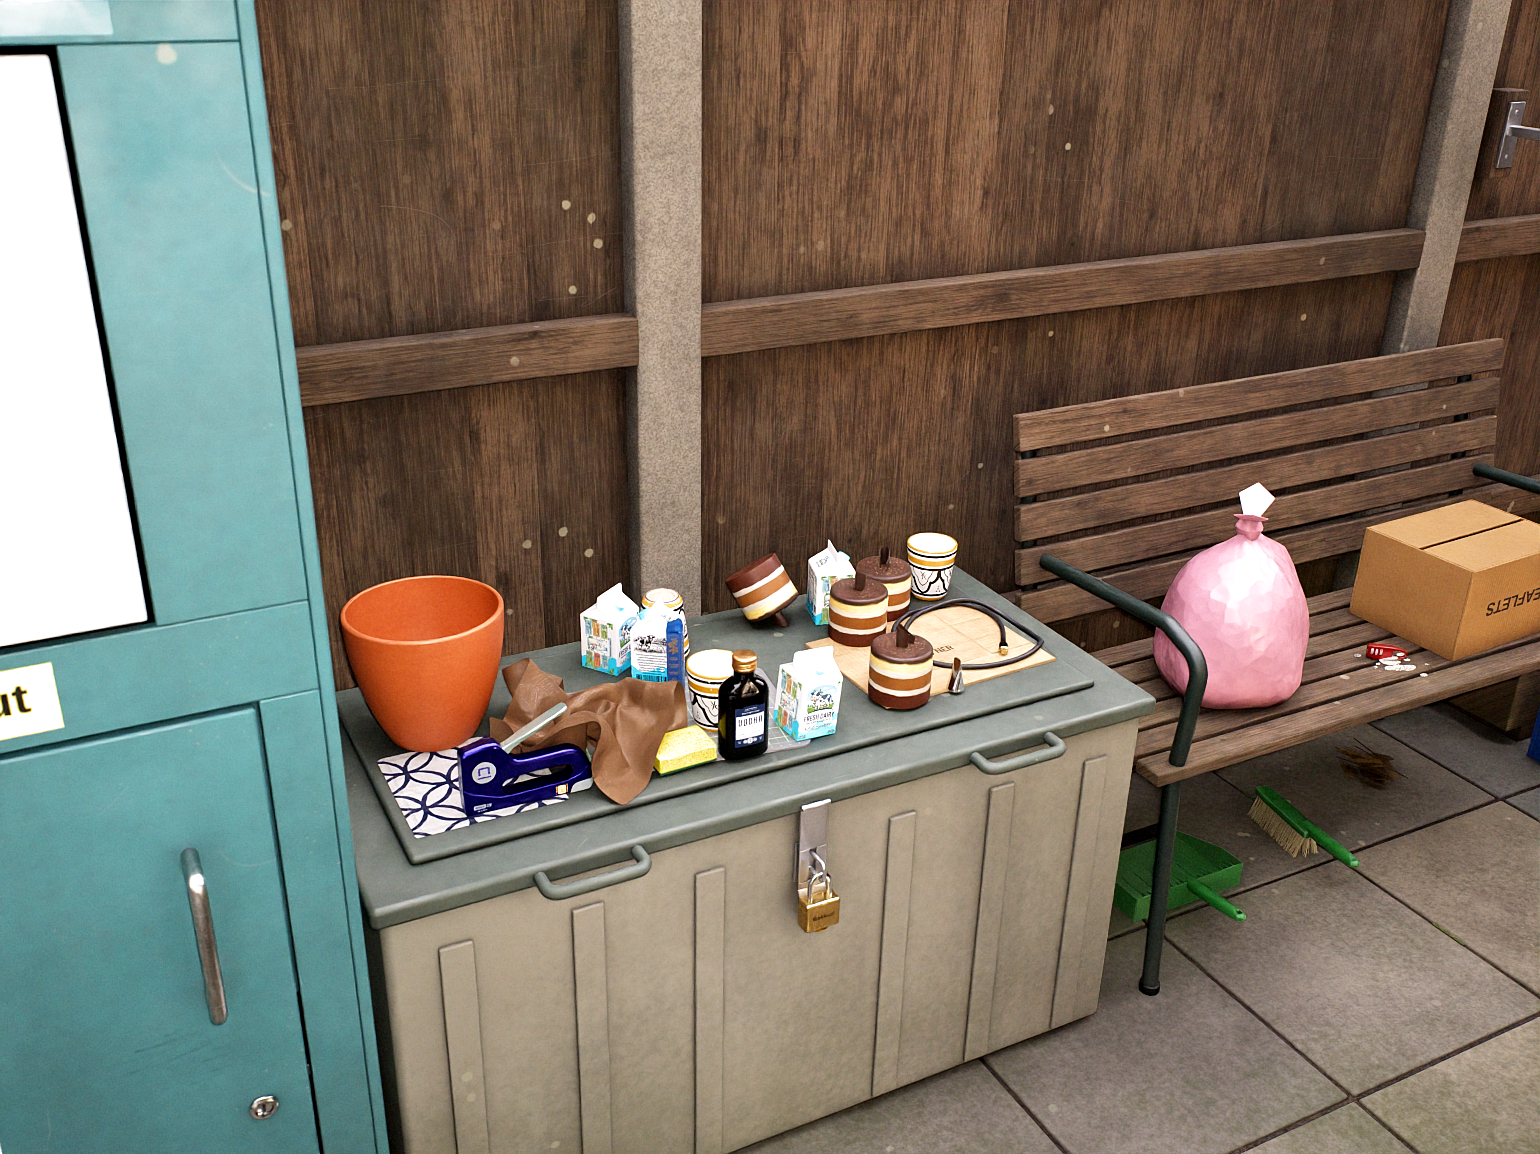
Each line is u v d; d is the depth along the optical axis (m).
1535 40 2.765
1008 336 2.454
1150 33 2.350
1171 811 2.222
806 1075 2.017
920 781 1.900
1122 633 2.869
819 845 1.842
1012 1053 2.222
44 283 0.970
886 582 2.178
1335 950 2.458
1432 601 2.526
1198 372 2.693
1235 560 2.285
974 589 2.351
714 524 2.323
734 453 2.293
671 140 1.996
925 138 2.234
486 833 1.691
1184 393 2.464
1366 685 2.432
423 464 2.062
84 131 0.950
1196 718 2.150
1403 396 2.710
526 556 2.190
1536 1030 2.290
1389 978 2.396
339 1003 1.304
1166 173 2.476
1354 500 2.711
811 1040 1.994
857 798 1.859
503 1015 1.726
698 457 2.208
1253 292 2.679
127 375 1.019
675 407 2.157
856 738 1.899
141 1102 1.246
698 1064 1.901
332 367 1.902
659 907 1.775
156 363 1.025
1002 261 2.391
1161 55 2.381
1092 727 1.997
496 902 1.658
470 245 1.973
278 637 1.145
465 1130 1.760
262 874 1.216
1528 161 2.888
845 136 2.172
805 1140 2.058
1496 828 2.797
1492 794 2.913
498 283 2.010
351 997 1.307
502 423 2.092
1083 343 2.538
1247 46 2.456
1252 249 2.583
